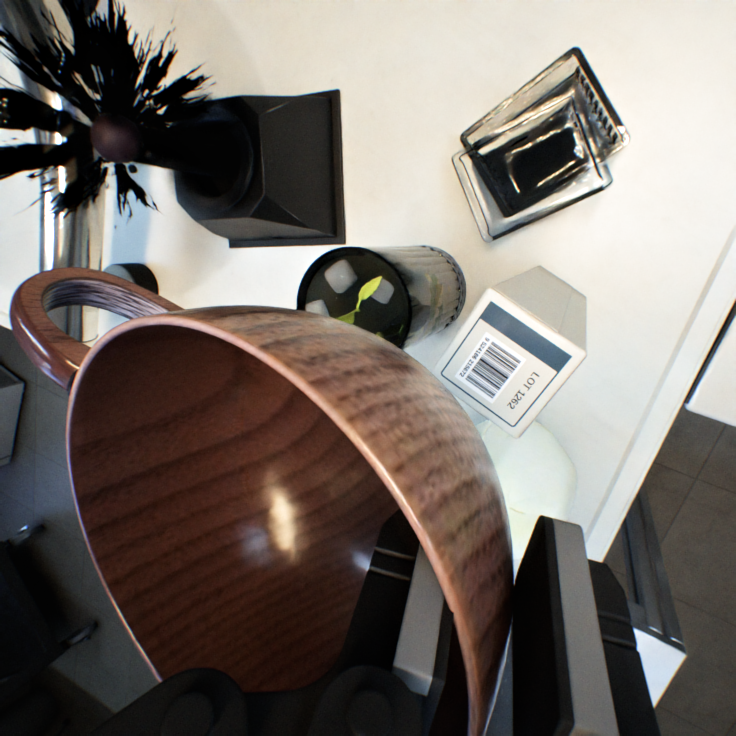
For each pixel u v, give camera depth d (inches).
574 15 13.62
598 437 15.86
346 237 17.56
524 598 3.48
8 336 81.97
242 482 6.24
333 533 6.14
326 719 2.13
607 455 15.88
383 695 2.19
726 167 13.12
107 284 5.17
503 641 3.22
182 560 5.81
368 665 2.35
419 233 16.55
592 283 14.92
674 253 13.97
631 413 15.33
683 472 47.95
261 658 5.54
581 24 13.61
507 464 13.61
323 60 16.46
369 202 16.96
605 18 13.38
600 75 13.69
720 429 45.96
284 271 18.81
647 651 23.31
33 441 85.86
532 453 13.78
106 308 5.38
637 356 14.91
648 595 25.86
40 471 87.04
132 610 5.32
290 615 5.88
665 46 13.04
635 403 15.22
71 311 18.09
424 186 16.15
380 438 2.82
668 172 13.60
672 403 14.74
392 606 2.86
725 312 13.83
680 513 48.89
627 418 15.40
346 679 2.28
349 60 16.14
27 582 96.52
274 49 17.01
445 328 16.95
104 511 5.28
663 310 14.38
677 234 13.84
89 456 4.99
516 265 15.63
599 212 14.44
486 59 14.65
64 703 101.08
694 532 48.81
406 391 3.34
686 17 12.77
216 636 5.59
